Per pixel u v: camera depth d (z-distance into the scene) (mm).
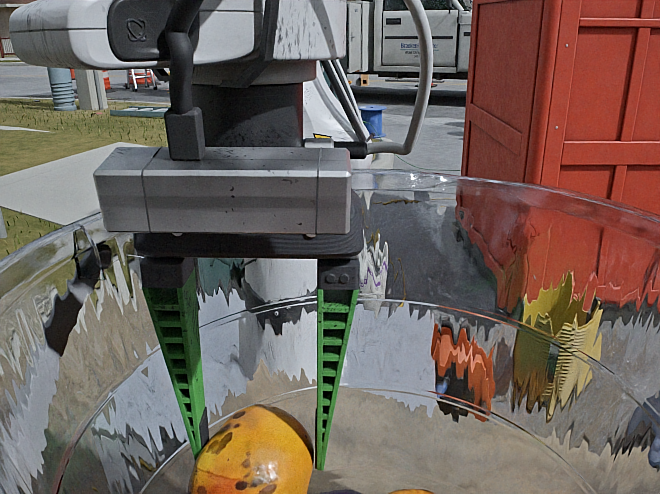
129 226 197
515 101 2186
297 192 190
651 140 1954
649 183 2015
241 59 196
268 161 194
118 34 165
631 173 2003
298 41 201
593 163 1978
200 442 300
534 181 2012
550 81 1874
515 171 2201
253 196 191
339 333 279
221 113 221
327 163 193
